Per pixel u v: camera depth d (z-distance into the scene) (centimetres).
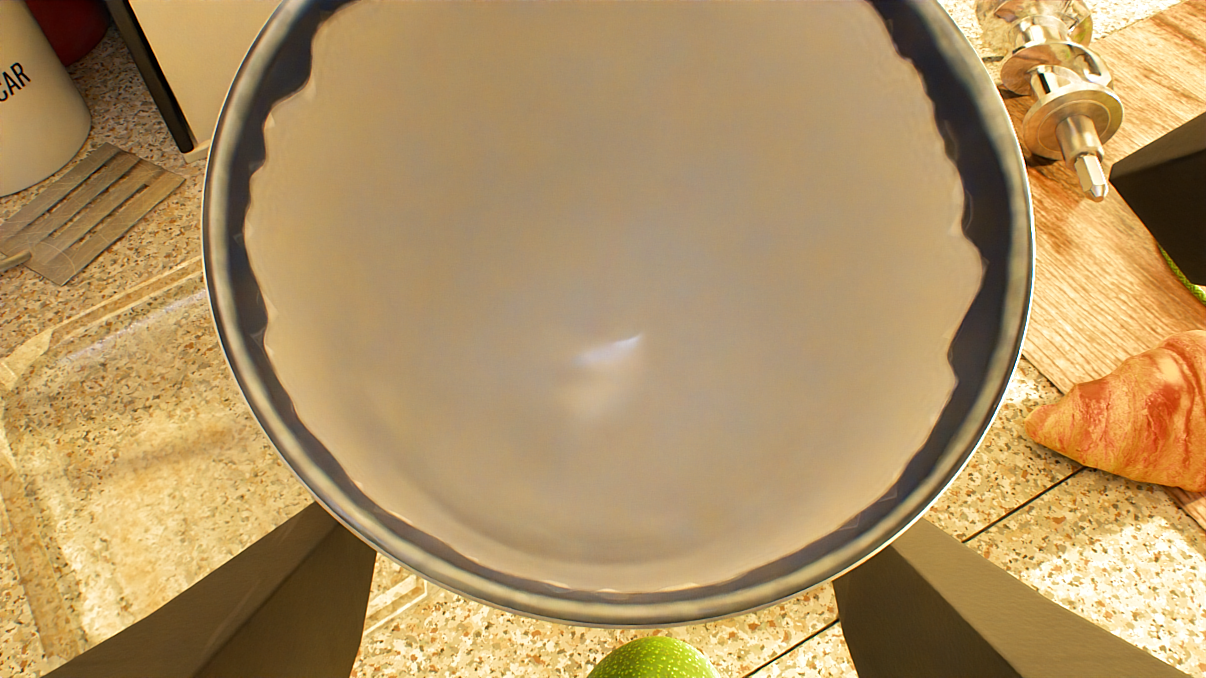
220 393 42.0
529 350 17.2
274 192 9.7
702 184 15.0
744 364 16.0
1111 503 37.0
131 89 55.7
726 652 34.1
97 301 45.6
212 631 8.5
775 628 34.5
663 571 9.4
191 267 46.7
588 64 13.0
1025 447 38.6
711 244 15.9
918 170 10.7
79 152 52.4
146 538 37.8
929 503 8.3
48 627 35.6
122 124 53.7
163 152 52.1
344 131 10.9
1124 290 43.2
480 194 14.9
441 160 13.5
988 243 9.5
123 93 55.5
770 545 9.2
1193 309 42.4
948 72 9.9
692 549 11.1
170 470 39.7
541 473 16.1
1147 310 42.4
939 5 9.8
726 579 8.5
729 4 11.5
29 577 36.9
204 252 8.5
